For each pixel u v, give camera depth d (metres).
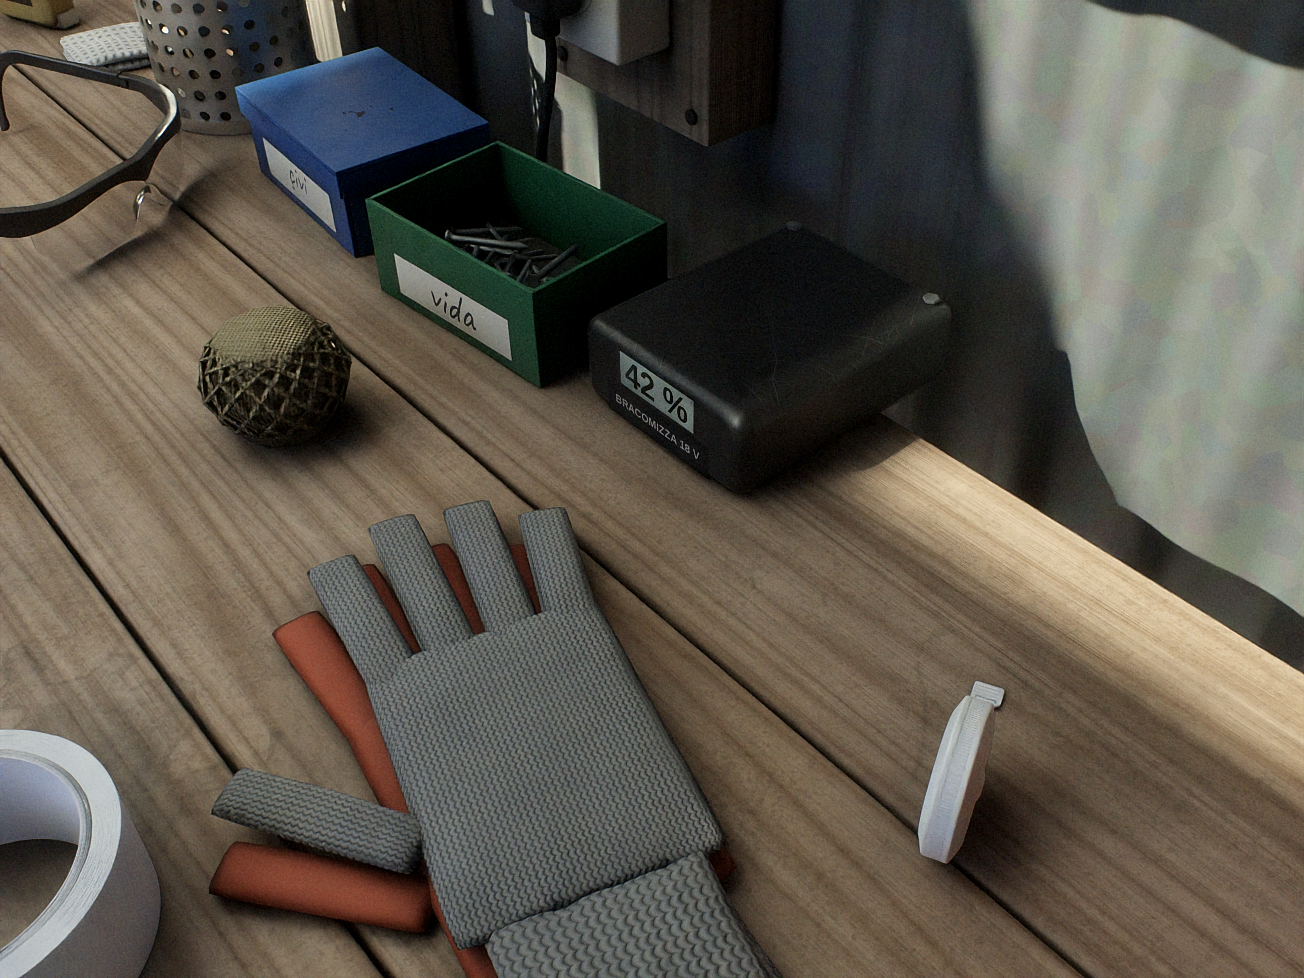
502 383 0.631
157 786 0.456
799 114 0.725
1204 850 0.429
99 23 0.985
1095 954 0.402
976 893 0.418
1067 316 0.648
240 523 0.557
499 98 0.962
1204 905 0.414
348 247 0.721
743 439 0.539
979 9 0.612
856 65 0.686
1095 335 0.626
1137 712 0.473
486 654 0.469
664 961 0.379
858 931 0.409
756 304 0.598
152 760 0.464
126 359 0.651
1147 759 0.457
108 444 0.600
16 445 0.600
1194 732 0.466
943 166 0.675
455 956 0.405
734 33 0.673
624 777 0.428
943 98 0.653
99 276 0.710
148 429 0.607
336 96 0.750
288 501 0.567
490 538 0.516
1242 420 0.585
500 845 0.409
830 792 0.448
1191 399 0.616
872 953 0.403
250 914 0.417
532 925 0.390
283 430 0.581
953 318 0.698
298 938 0.411
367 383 0.632
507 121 0.973
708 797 0.447
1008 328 0.682
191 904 0.420
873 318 0.587
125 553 0.544
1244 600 0.647
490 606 0.489
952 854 0.407
